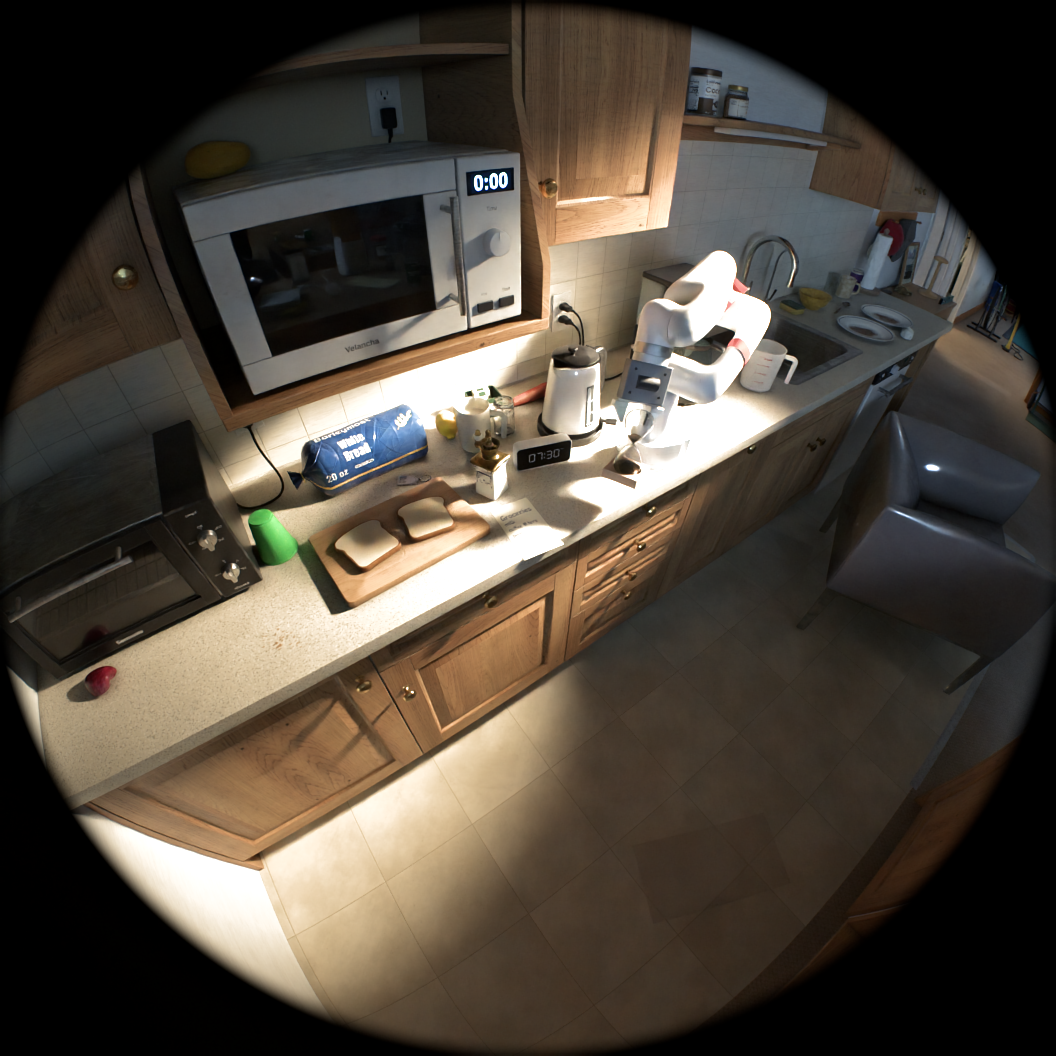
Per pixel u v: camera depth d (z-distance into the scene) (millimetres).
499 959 1140
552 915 1219
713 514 1588
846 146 1457
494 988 1087
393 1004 1043
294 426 1126
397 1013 1025
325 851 1322
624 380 922
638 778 1488
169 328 592
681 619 1912
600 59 676
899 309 2064
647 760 1528
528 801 1441
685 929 1182
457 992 1077
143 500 725
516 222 721
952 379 3488
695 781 1476
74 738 673
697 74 1006
